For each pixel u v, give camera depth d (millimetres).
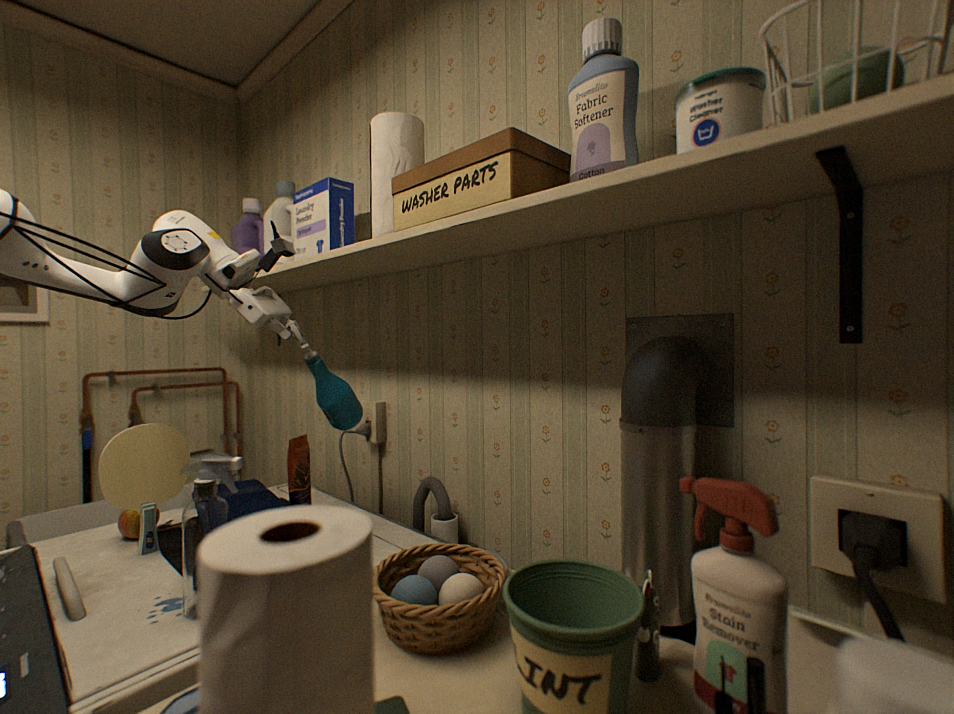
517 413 976
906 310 562
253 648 283
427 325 1168
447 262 1088
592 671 459
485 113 1023
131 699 573
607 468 836
